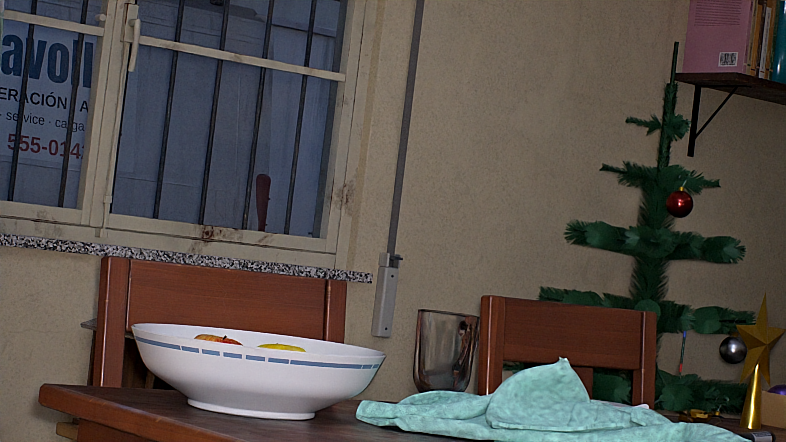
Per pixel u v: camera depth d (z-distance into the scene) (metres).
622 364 2.928
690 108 4.642
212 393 1.907
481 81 4.194
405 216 4.076
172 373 1.907
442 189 4.139
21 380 3.503
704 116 4.677
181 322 2.404
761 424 2.712
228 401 1.916
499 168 4.244
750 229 4.816
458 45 4.144
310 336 2.524
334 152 3.987
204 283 2.429
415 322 4.112
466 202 4.187
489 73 4.207
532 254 4.326
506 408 1.993
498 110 4.232
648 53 4.534
